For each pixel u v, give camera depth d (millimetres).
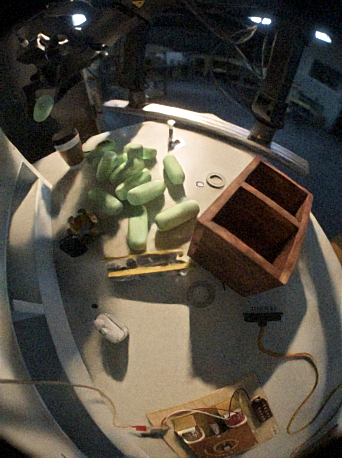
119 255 280
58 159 400
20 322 175
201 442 101
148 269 246
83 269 268
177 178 320
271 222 209
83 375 176
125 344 218
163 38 3389
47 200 316
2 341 92
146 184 292
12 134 384
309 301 239
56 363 155
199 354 212
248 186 205
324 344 194
